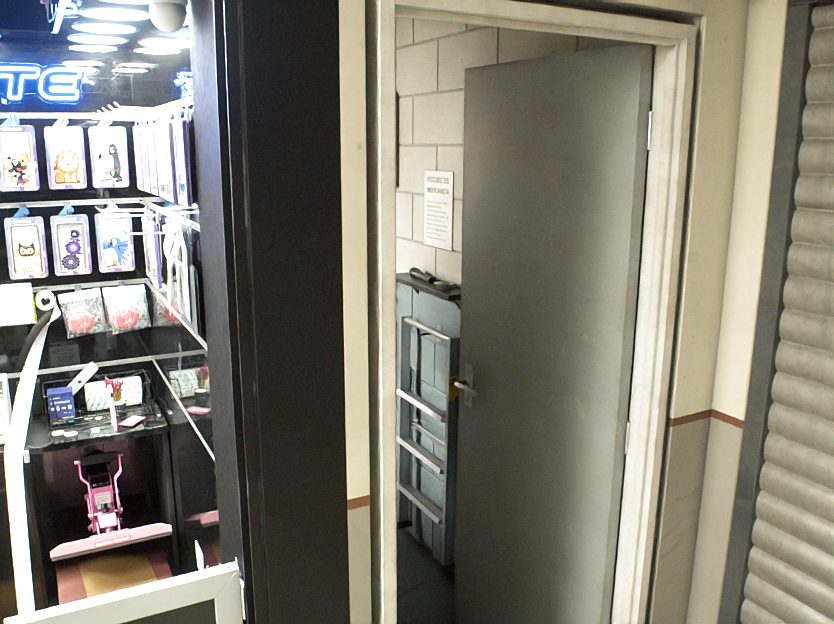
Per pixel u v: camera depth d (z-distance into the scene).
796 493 1.701
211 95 1.430
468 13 1.323
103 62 2.346
